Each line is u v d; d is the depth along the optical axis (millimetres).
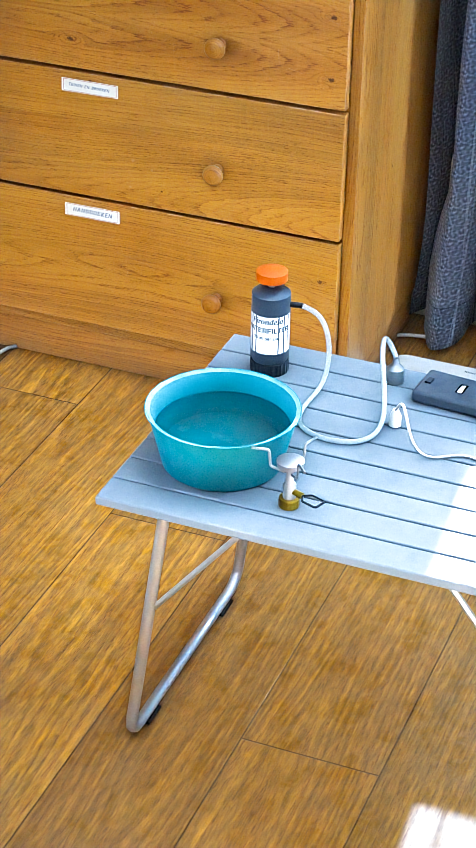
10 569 2819
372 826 2363
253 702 2566
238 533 2211
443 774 2449
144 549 2871
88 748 2479
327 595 2779
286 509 2246
